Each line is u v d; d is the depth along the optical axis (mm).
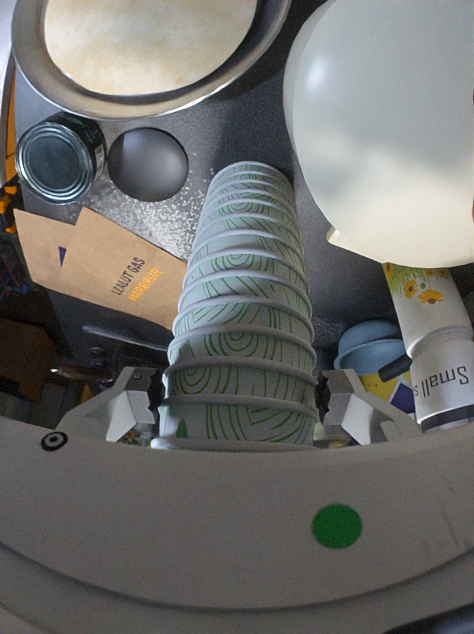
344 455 56
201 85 134
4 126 161
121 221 258
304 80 76
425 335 162
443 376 138
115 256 300
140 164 193
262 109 157
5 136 174
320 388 106
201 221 179
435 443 54
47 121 130
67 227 259
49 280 347
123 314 421
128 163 192
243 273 126
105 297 376
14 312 2295
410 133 77
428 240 127
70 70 109
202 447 85
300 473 52
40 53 88
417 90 60
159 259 303
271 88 141
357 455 55
